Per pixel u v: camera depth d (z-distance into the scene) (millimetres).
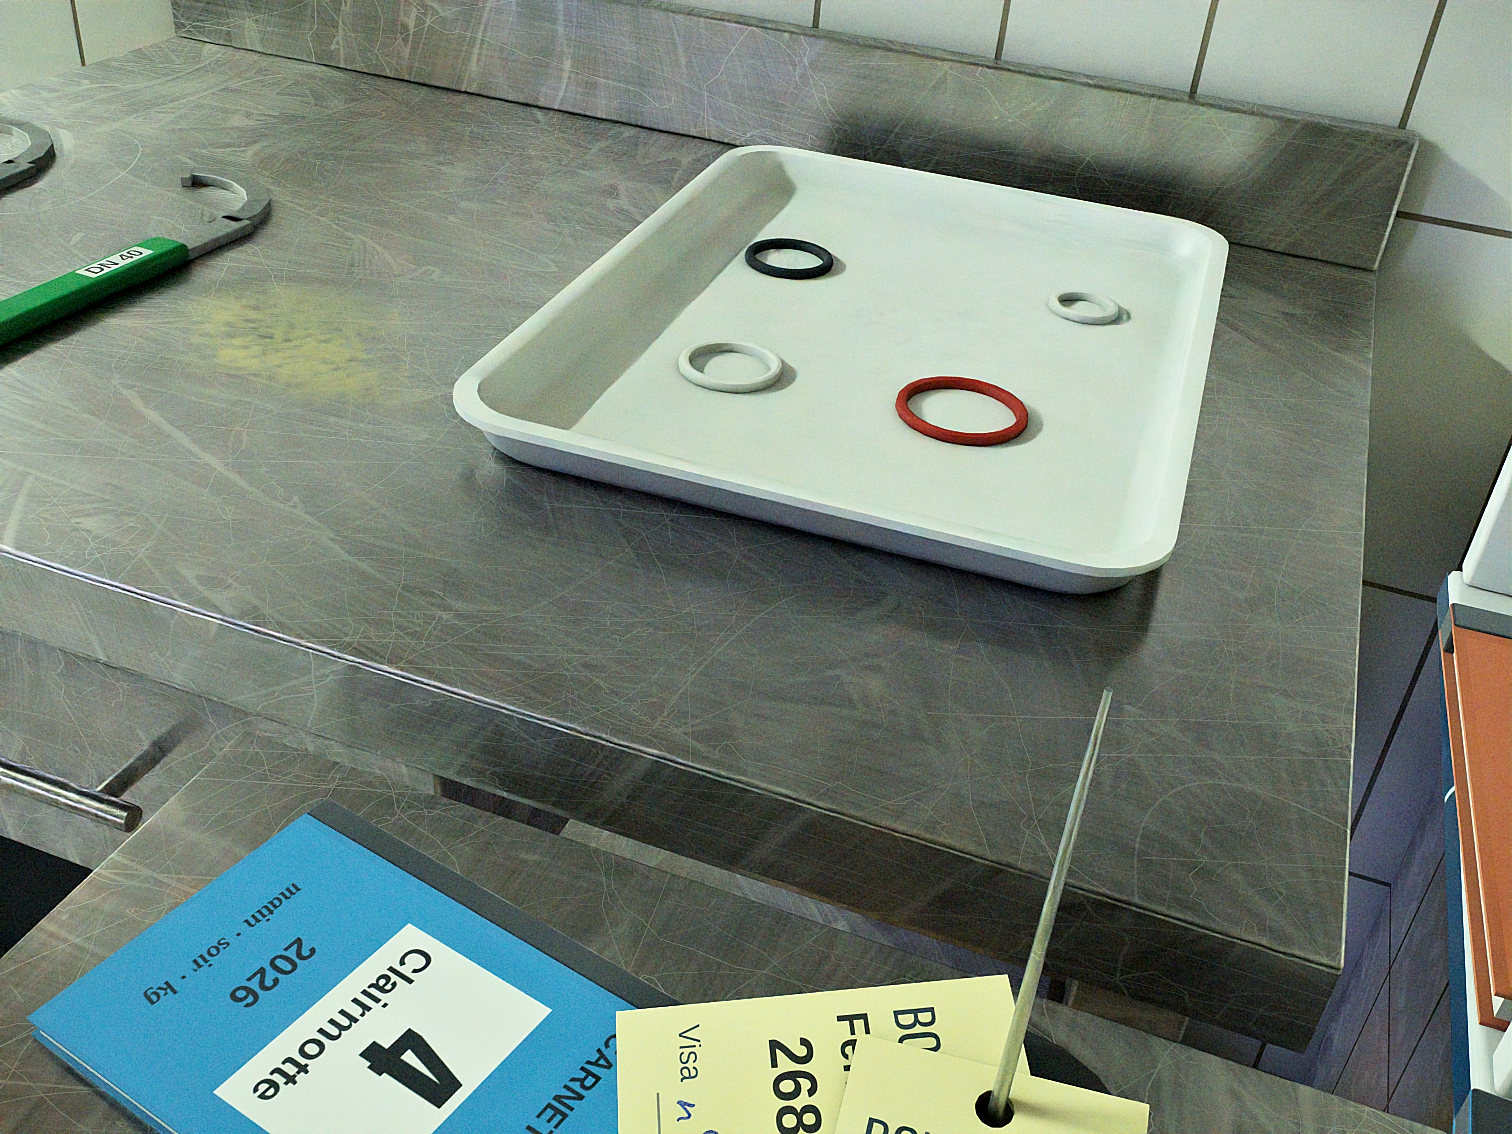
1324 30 844
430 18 1014
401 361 686
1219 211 893
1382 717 1050
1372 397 939
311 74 1044
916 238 857
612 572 555
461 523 575
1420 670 1021
